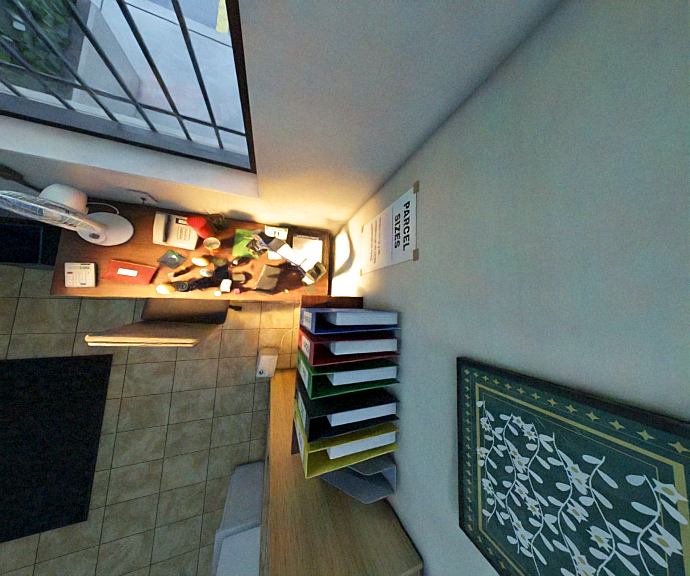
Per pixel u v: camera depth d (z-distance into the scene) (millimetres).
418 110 543
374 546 552
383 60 433
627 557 231
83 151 776
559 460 289
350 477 677
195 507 1670
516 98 398
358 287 1054
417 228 648
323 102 527
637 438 231
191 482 1674
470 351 448
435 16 365
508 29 380
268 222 1341
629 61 269
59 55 596
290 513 633
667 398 226
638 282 249
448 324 508
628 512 233
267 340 1971
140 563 1526
